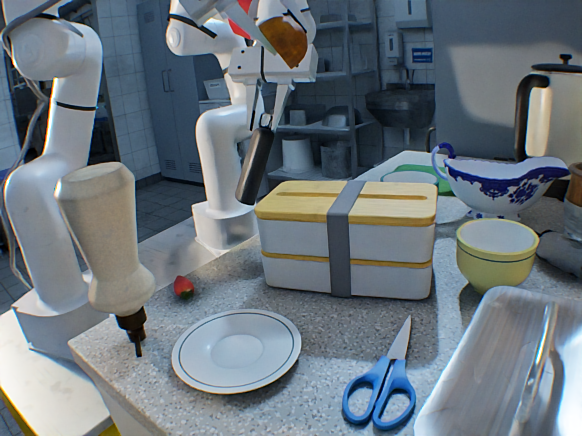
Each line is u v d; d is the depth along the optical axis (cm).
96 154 509.8
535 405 19.6
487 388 21.6
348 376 32.5
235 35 83.3
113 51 370.4
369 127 324.8
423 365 32.6
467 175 54.9
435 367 32.1
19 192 48.1
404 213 38.8
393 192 44.5
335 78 275.5
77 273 57.0
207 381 31.8
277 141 361.5
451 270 46.3
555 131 60.8
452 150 57.8
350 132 282.9
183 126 386.6
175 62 363.7
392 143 317.1
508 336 25.5
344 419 28.3
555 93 59.2
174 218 330.7
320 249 42.5
